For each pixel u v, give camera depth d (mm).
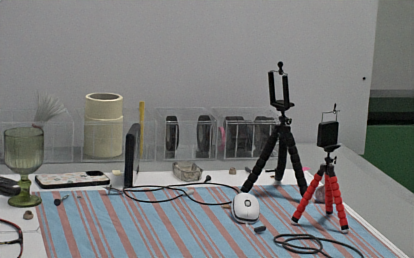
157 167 2477
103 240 1960
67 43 2573
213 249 1946
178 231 2034
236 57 2696
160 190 2292
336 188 2078
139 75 2641
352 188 2396
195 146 2691
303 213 2189
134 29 2608
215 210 2176
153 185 2316
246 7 2669
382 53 4491
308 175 2480
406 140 4493
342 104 2808
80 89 2611
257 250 1954
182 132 2710
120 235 1993
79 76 2602
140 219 2092
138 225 2055
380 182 2458
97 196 2224
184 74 2671
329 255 1949
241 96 2727
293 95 2764
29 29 2540
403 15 4471
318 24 2731
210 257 1904
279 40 2715
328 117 2807
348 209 2236
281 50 2723
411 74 4552
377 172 2543
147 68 2642
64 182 2277
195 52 2664
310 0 2709
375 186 2423
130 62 2626
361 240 2042
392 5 4446
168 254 1907
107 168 2445
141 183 2339
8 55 2543
